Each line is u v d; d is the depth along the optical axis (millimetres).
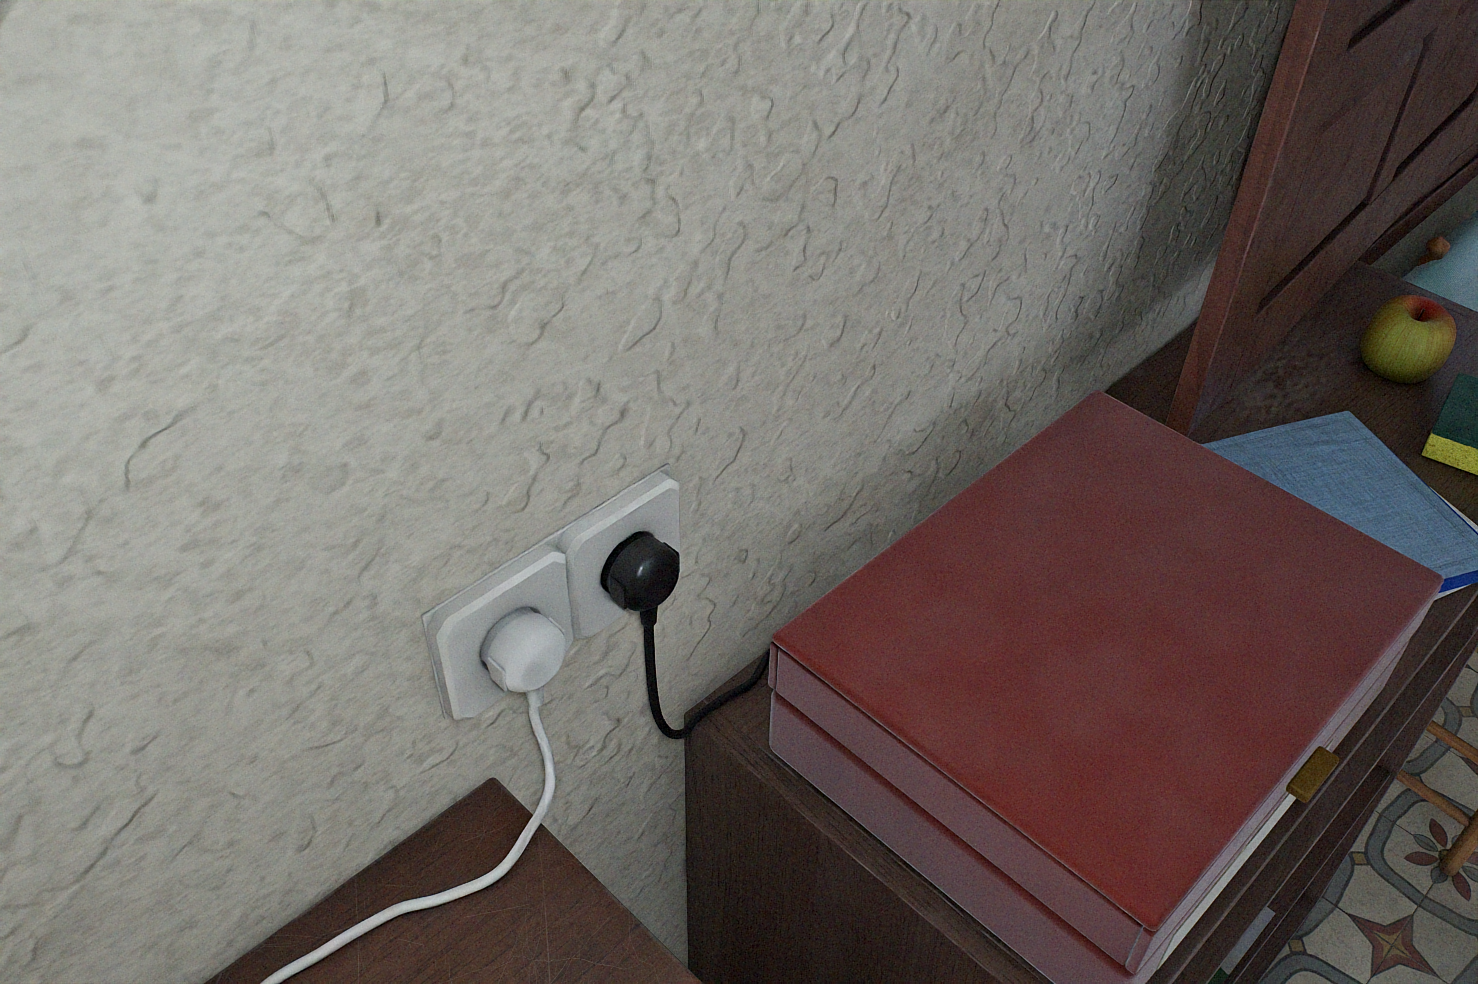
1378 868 1937
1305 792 740
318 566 573
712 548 810
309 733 624
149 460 483
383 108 480
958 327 900
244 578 545
